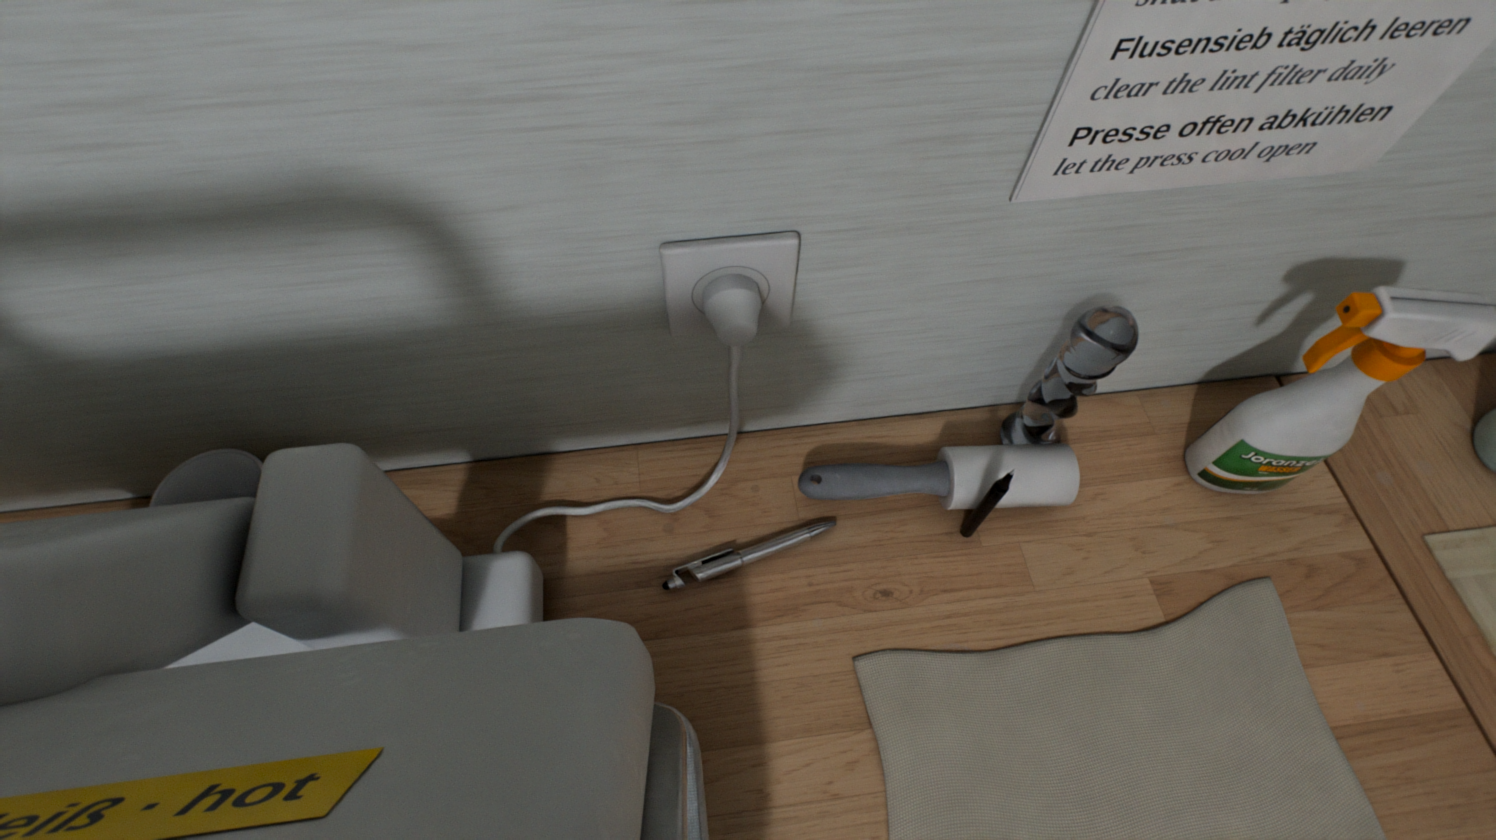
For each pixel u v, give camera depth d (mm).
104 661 267
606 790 160
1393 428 651
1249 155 425
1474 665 551
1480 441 633
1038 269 500
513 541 593
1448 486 623
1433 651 556
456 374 520
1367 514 610
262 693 228
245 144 342
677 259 430
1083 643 555
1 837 154
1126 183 432
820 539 596
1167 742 522
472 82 329
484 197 386
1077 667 546
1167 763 515
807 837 492
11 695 243
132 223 372
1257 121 403
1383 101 402
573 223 410
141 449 552
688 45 327
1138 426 650
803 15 321
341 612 345
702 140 372
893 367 586
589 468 625
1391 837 495
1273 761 517
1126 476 626
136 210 366
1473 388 672
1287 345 637
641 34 320
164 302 423
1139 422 652
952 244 466
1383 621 567
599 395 567
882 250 463
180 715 216
